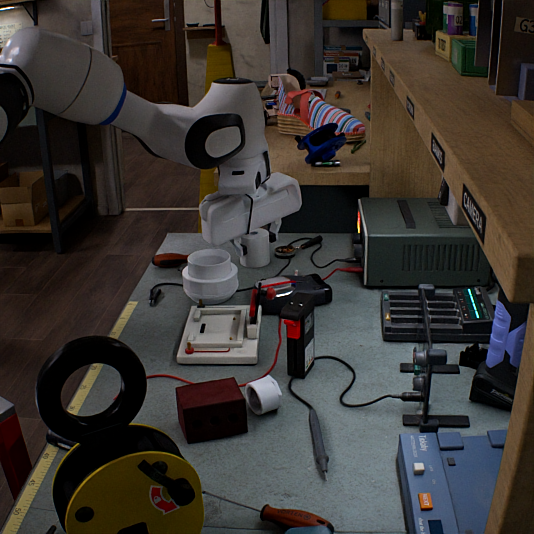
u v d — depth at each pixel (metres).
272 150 1.550
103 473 0.523
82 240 3.531
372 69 1.219
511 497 0.264
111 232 3.626
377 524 0.644
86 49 0.856
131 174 4.683
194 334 0.971
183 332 1.021
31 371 2.339
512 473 0.259
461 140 0.364
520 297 0.223
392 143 1.275
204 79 5.718
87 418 0.527
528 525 0.270
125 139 5.738
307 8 3.335
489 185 0.286
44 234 3.640
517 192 0.277
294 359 0.914
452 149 0.345
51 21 3.446
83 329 2.628
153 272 1.229
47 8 3.416
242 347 0.946
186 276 1.099
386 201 1.248
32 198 3.313
